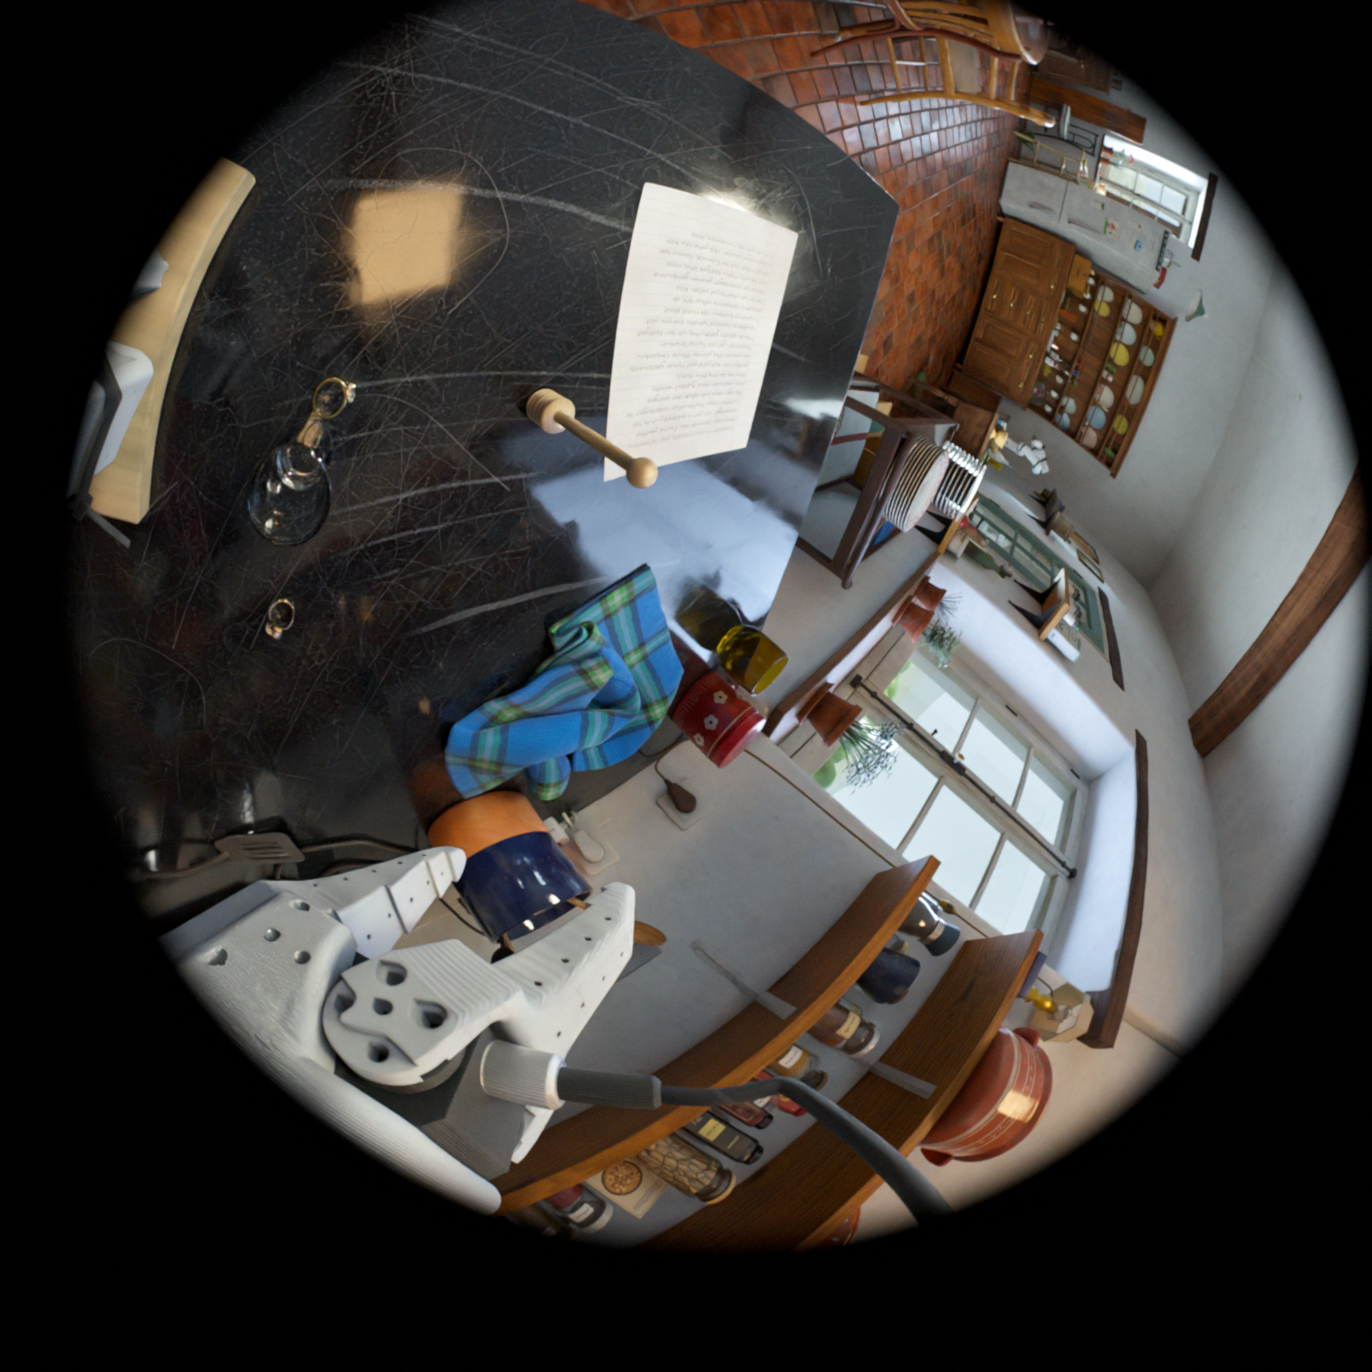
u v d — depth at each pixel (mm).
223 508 67
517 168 83
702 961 464
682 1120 144
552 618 314
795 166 159
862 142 783
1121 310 1496
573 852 544
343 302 74
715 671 645
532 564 266
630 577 354
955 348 2950
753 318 257
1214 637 1058
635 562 350
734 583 512
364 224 55
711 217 169
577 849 550
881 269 302
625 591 357
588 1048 290
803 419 394
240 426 60
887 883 519
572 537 280
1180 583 1768
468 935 394
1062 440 2902
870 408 831
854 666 1229
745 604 577
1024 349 2494
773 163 151
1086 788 1011
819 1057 307
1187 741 881
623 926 66
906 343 2224
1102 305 1711
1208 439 1297
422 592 204
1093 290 1701
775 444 388
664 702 502
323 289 61
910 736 1141
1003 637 1290
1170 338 1157
